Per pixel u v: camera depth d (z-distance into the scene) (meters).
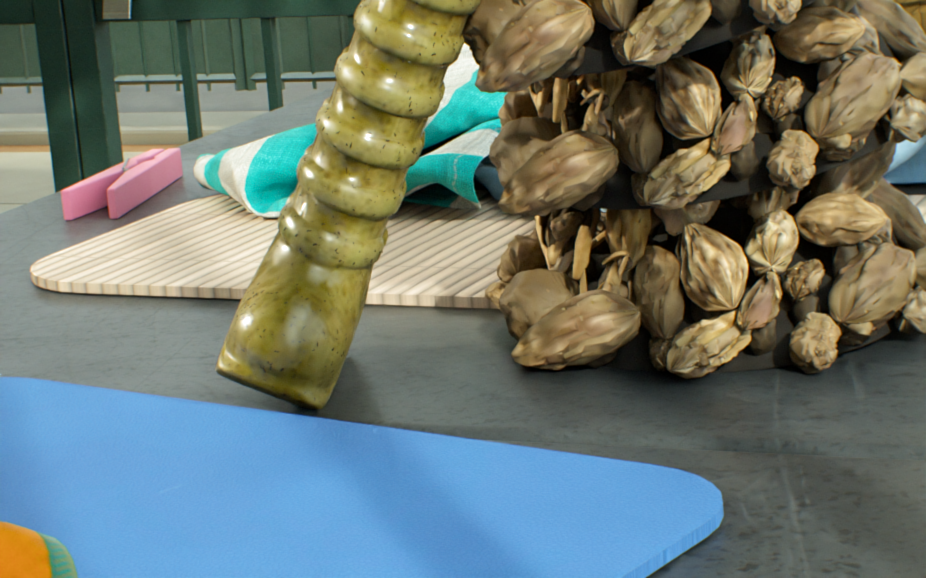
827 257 0.485
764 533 0.364
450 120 0.657
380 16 0.442
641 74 0.493
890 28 0.475
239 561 0.359
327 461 0.408
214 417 0.443
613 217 0.475
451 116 0.657
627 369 0.469
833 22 0.456
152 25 7.287
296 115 0.869
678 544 0.354
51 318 0.555
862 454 0.406
